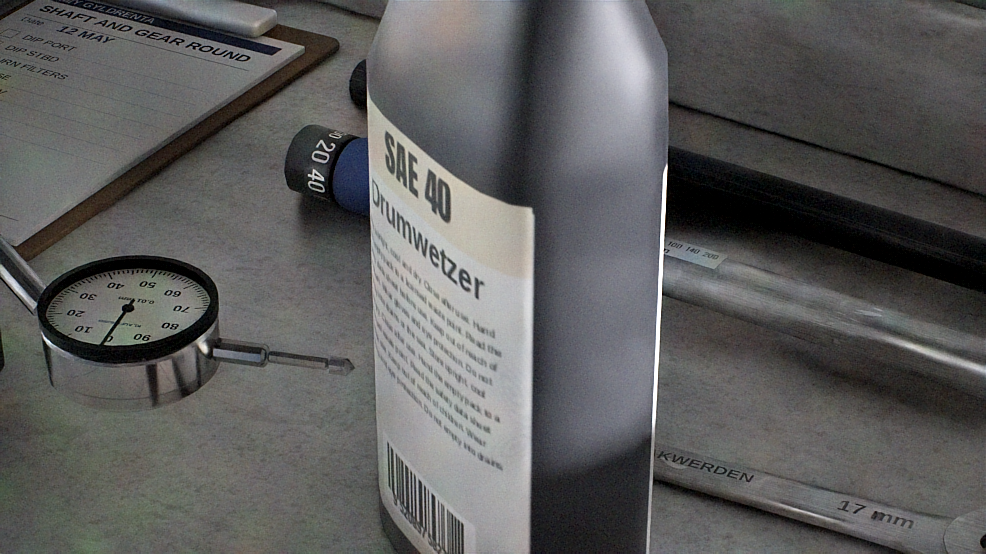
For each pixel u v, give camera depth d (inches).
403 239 26.72
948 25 37.28
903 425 32.68
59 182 37.73
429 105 25.22
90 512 30.51
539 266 24.91
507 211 24.67
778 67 39.47
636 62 24.16
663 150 25.06
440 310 26.36
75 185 37.65
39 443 31.83
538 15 23.76
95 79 41.02
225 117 40.08
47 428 32.14
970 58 37.34
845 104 39.08
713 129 40.31
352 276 35.82
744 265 34.48
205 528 30.29
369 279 35.76
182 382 28.83
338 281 35.69
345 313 34.90
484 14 24.17
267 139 39.66
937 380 33.00
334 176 36.89
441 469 27.58
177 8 43.04
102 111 39.94
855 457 31.99
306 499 30.89
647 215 25.25
